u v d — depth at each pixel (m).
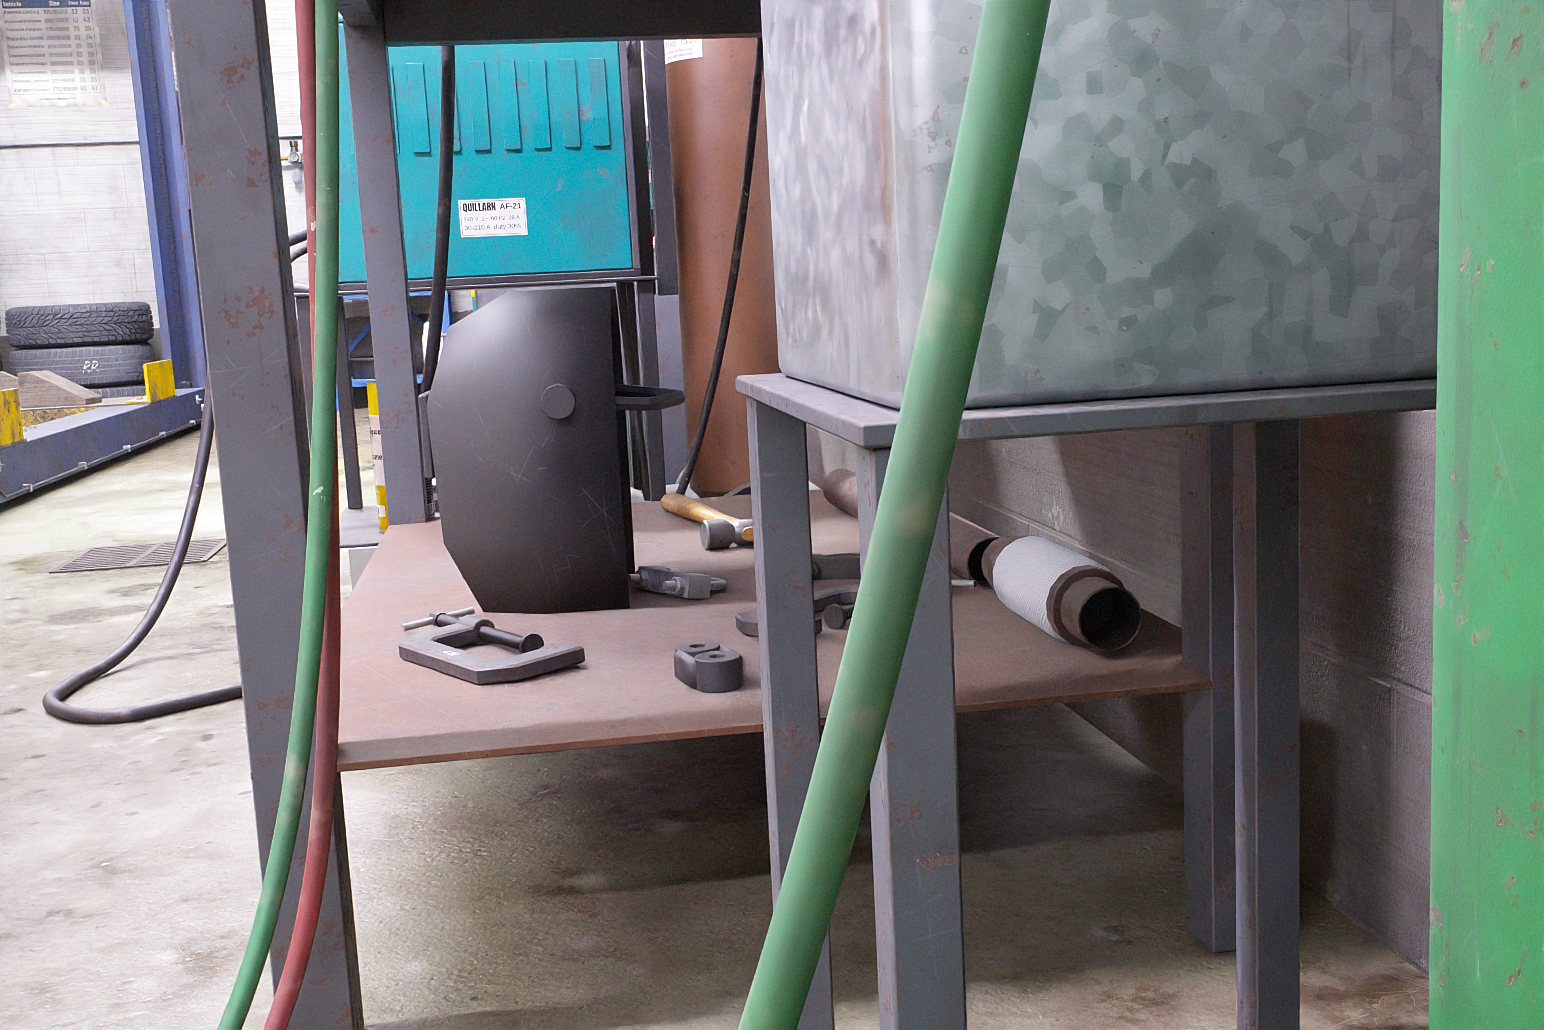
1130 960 1.138
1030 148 0.591
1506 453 0.302
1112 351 0.608
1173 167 0.601
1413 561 1.067
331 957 1.036
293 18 7.457
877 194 0.607
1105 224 0.600
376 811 1.555
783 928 0.350
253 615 0.996
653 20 2.051
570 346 1.412
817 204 0.727
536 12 2.026
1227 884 1.134
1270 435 0.929
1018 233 0.595
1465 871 0.328
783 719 0.906
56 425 4.873
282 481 0.987
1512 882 0.310
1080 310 0.604
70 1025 1.123
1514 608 0.303
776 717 0.905
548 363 1.410
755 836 1.430
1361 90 0.609
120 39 7.349
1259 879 0.970
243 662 0.999
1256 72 0.601
